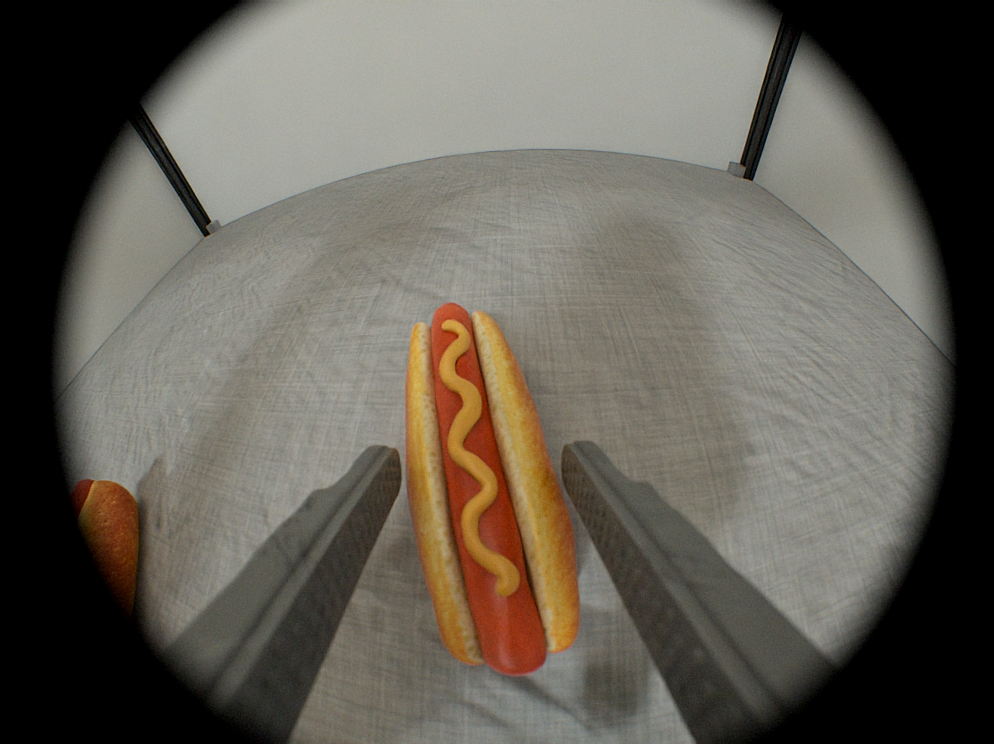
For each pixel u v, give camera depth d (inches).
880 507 3.48
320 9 9.13
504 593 2.65
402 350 7.48
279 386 7.11
